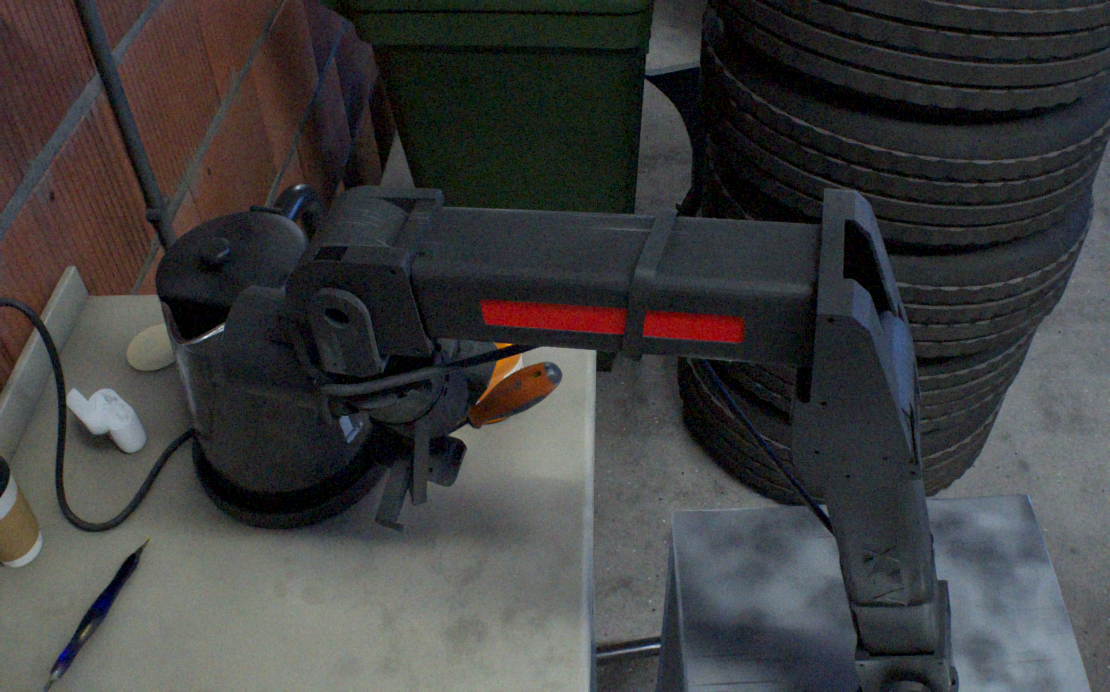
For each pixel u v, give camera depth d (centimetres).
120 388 92.6
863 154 126.6
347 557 79.1
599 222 46.3
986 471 189.1
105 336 97.7
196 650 73.3
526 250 45.5
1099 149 131.3
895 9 111.6
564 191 172.0
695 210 243.2
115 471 85.6
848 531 52.5
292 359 52.9
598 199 172.4
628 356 46.2
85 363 95.2
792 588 80.1
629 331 45.0
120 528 81.3
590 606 76.1
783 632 77.4
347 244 46.7
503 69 154.1
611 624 170.7
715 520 85.1
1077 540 176.7
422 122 163.9
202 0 139.2
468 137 165.3
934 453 170.8
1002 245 139.1
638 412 203.4
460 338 48.4
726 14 132.9
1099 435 193.6
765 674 74.9
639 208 248.7
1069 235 142.5
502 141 165.1
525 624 74.5
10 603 76.1
